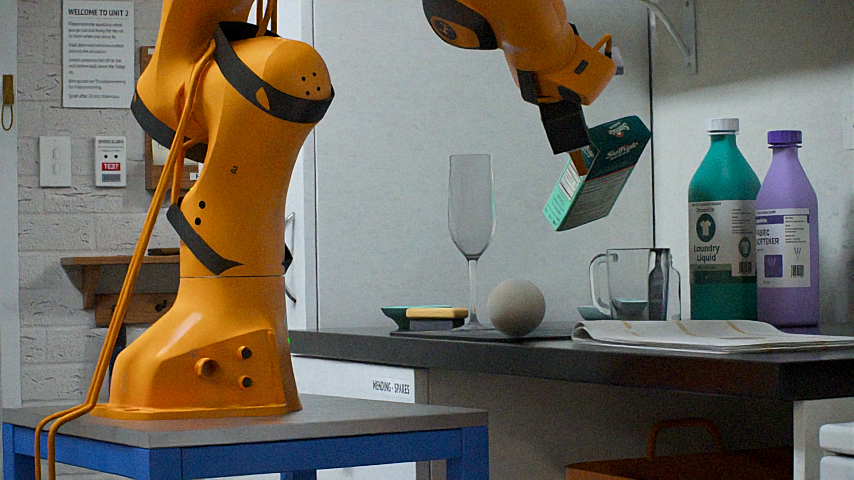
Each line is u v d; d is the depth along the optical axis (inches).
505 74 109.40
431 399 87.14
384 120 106.31
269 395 75.66
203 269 76.01
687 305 109.90
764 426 94.44
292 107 74.05
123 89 170.80
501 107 109.25
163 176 75.64
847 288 95.32
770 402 94.61
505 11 85.14
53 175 167.77
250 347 75.38
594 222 111.51
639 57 113.02
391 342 88.78
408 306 103.74
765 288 92.58
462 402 87.76
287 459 70.62
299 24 104.73
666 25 108.42
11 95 165.83
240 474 69.50
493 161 108.96
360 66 105.80
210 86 75.55
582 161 93.54
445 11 87.30
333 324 104.81
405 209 106.70
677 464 84.86
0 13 166.00
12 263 166.01
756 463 86.64
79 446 72.93
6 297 165.72
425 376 87.13
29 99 167.46
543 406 89.44
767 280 92.36
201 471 68.61
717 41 106.51
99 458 71.31
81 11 169.35
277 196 76.70
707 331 77.19
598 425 90.61
